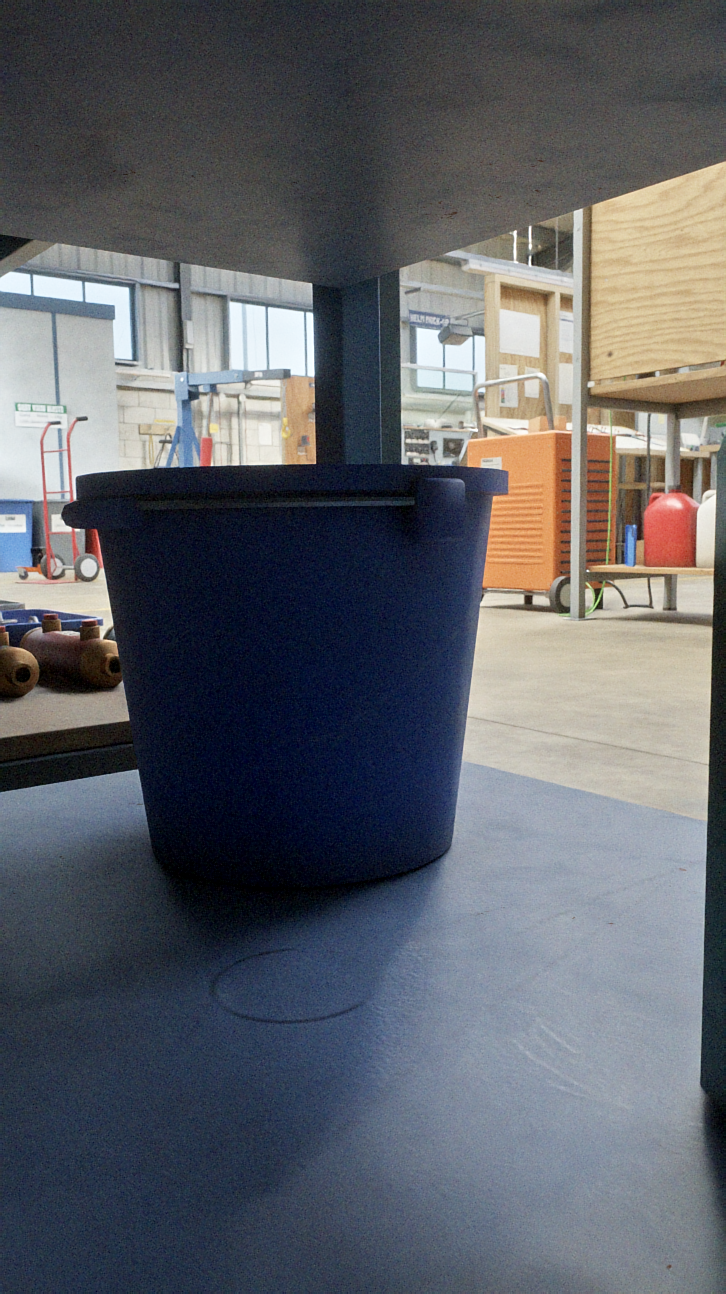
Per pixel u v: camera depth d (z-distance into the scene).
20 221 0.603
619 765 1.518
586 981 0.389
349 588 0.459
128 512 0.455
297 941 0.430
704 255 3.293
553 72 0.415
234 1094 0.315
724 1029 0.291
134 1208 0.263
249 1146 0.288
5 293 9.358
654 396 3.783
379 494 0.454
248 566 0.453
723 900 0.288
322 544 0.451
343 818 0.485
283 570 0.452
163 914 0.463
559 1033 0.349
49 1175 0.277
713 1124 0.295
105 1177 0.275
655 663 2.607
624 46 0.393
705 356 3.322
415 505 0.450
